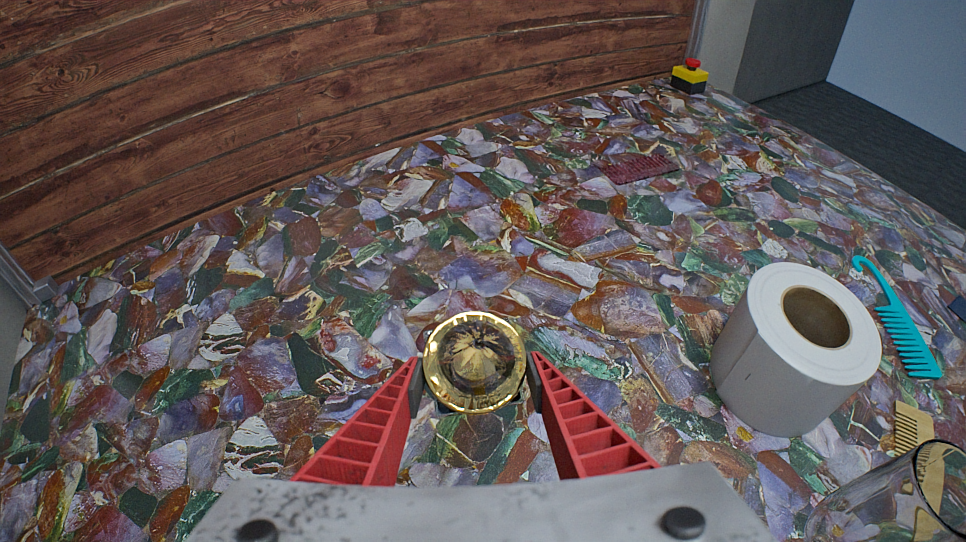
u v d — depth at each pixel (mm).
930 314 474
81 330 485
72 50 401
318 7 559
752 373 364
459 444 396
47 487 328
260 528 51
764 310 364
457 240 600
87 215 527
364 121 719
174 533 316
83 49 409
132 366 447
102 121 474
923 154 2423
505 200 664
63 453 358
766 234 604
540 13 763
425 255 580
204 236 623
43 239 499
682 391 426
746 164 753
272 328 495
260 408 418
